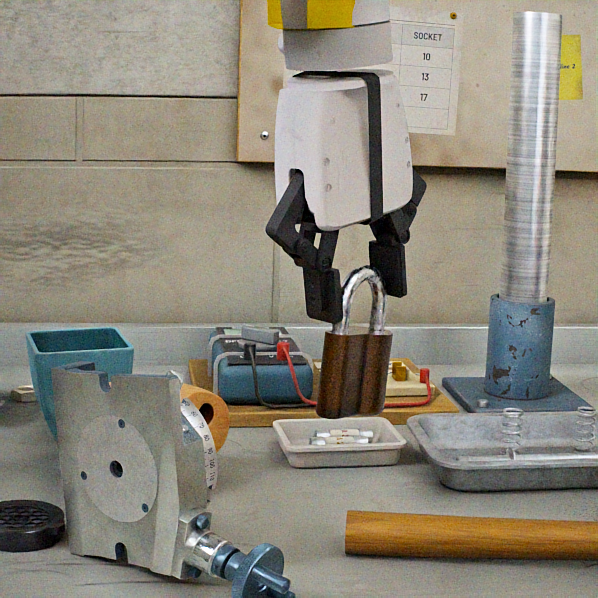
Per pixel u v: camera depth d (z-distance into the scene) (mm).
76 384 747
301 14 755
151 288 1303
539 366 1159
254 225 1304
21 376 1230
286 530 834
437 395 1154
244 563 681
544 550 765
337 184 782
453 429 1031
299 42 764
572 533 765
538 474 917
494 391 1173
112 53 1244
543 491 927
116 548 751
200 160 1281
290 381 1093
